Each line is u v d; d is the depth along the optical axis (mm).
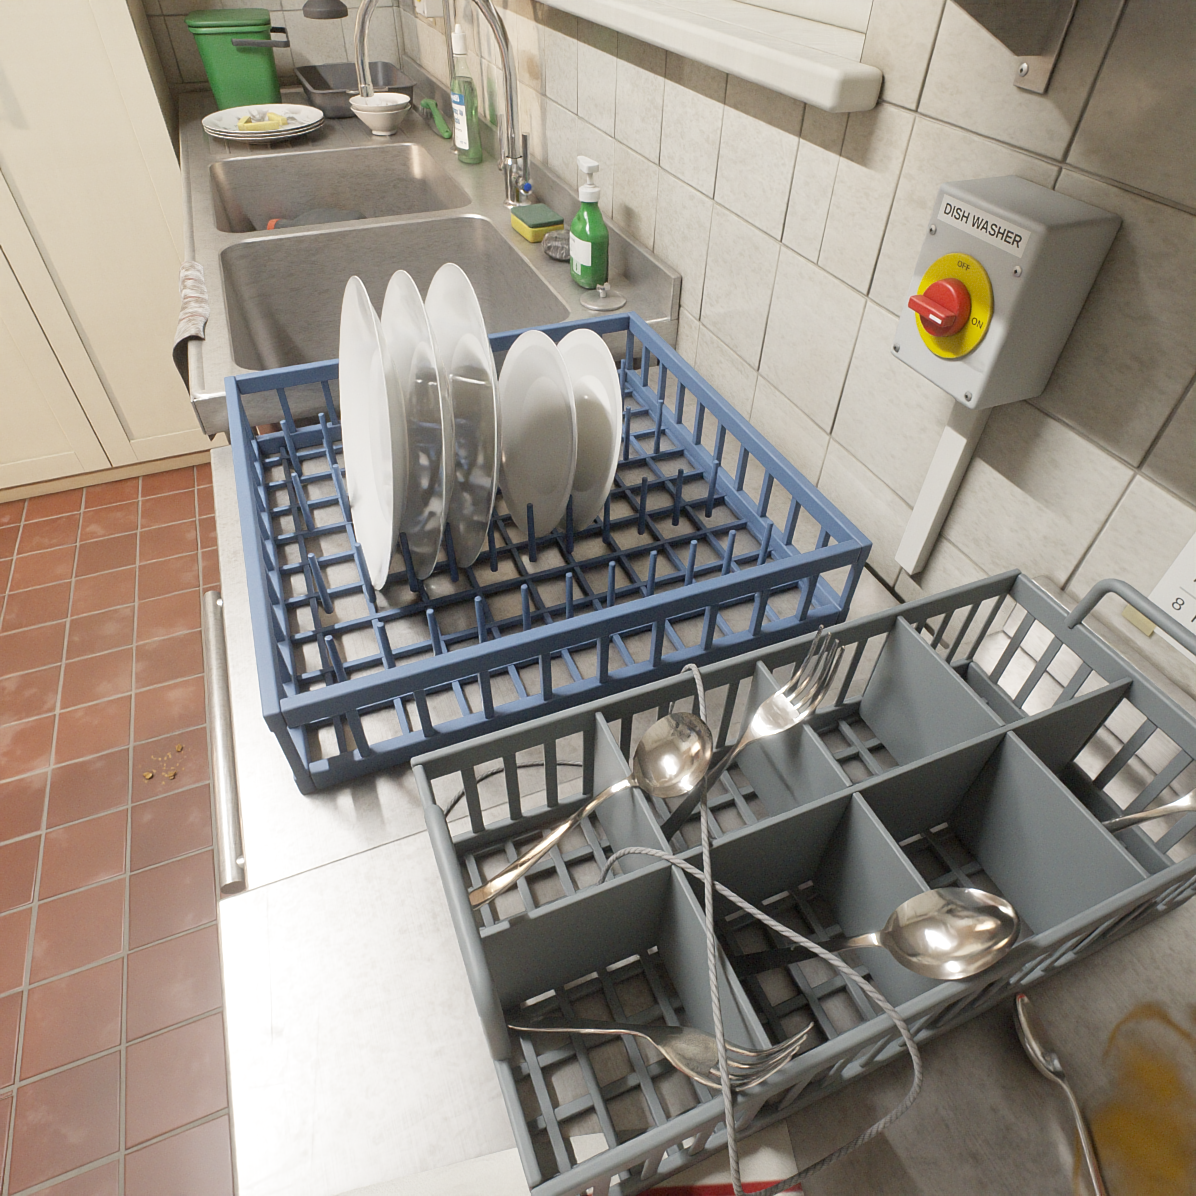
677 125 943
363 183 1738
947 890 348
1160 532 511
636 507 824
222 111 1777
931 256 545
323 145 1717
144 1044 1196
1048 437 573
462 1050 407
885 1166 373
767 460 746
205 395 894
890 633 505
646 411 972
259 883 522
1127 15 446
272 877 525
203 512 2171
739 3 915
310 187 1702
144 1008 1233
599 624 574
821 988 426
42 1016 1220
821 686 523
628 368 1016
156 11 1948
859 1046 313
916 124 609
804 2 822
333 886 471
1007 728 431
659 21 830
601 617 574
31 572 1977
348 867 480
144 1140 1105
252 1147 373
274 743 605
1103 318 509
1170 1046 414
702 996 375
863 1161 374
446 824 331
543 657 577
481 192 1467
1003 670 559
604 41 1063
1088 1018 424
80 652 1782
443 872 313
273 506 825
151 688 1712
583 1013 421
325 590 679
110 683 1718
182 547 2060
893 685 516
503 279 1360
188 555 2038
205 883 1388
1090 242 479
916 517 707
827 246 747
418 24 1990
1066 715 452
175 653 1787
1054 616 502
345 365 742
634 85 1017
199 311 1043
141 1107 1134
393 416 559
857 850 408
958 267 522
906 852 486
